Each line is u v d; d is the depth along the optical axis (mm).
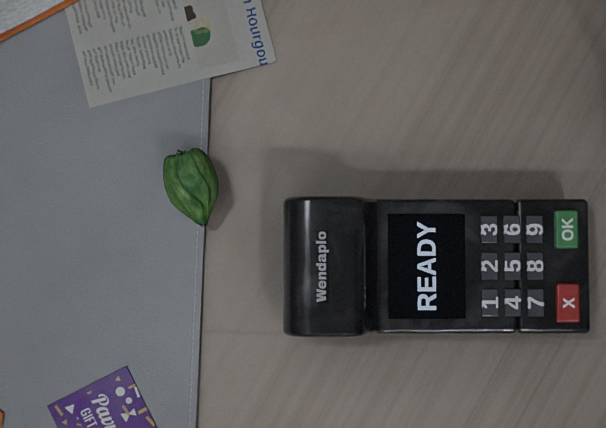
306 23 492
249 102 490
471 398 481
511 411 480
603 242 485
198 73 487
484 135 488
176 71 487
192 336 479
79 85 487
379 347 482
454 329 448
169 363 479
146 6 489
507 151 488
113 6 489
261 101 490
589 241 485
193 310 480
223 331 483
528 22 492
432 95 490
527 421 480
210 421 480
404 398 481
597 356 482
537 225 449
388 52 491
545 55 491
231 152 488
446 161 488
